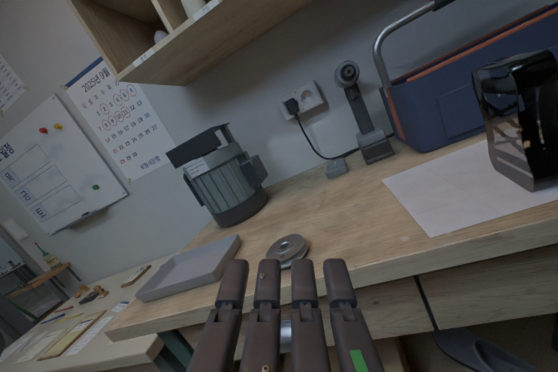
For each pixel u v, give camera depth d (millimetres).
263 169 643
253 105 763
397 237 283
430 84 420
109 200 1012
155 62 530
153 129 860
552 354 599
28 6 774
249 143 815
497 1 567
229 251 433
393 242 278
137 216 1035
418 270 255
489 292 299
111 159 945
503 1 565
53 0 752
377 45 496
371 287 329
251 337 96
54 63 833
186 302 374
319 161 794
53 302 2325
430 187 348
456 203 288
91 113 881
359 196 433
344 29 643
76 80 841
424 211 303
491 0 568
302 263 135
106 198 1011
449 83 415
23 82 884
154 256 1110
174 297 409
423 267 253
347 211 401
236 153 602
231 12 485
